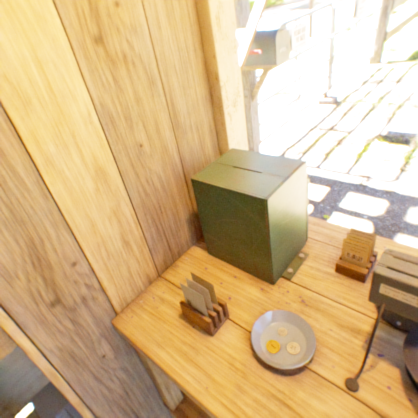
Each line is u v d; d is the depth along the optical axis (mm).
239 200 640
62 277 608
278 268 717
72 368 686
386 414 492
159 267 815
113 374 790
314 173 2760
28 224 533
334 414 500
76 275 631
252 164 711
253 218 642
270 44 1896
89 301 673
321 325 625
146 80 635
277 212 633
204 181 688
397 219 2096
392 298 469
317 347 590
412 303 450
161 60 651
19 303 557
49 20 478
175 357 627
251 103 2273
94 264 656
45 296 592
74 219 594
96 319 701
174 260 855
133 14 577
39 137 509
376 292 483
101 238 652
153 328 692
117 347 775
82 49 525
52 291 600
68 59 512
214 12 679
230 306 701
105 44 552
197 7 687
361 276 680
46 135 517
